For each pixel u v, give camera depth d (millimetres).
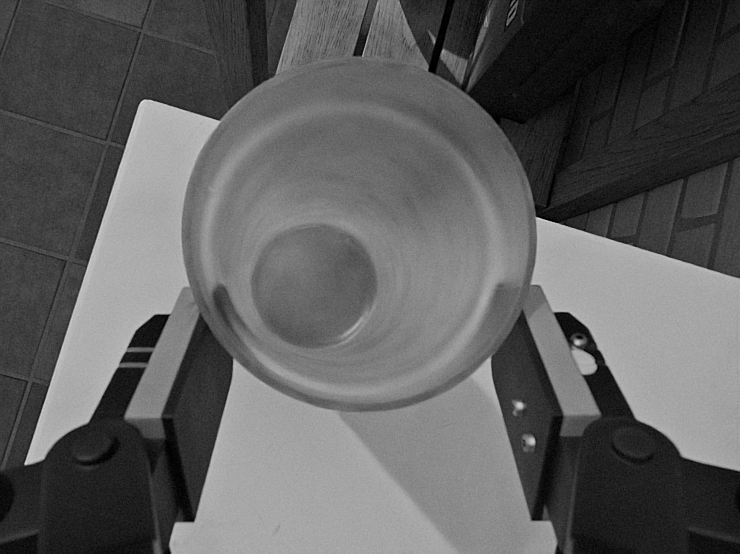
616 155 785
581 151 1029
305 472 250
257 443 249
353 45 938
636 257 273
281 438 250
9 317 1042
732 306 277
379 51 942
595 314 269
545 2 646
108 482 76
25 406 1036
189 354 99
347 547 250
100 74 1087
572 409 88
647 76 871
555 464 91
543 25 684
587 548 63
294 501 249
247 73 751
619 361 269
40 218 1060
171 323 106
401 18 950
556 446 90
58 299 1055
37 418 1037
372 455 254
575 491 74
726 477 82
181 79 1103
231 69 752
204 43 1114
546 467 92
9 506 79
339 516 250
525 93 846
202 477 103
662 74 836
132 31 1099
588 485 75
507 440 261
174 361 97
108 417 93
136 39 1099
